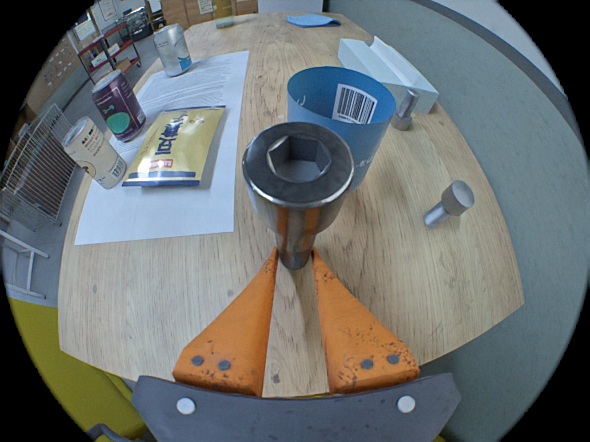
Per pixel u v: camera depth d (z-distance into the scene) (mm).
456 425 227
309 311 177
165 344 156
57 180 884
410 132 273
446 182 238
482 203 228
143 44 2626
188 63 333
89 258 183
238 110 279
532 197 166
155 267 186
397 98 274
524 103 138
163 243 197
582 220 77
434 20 234
